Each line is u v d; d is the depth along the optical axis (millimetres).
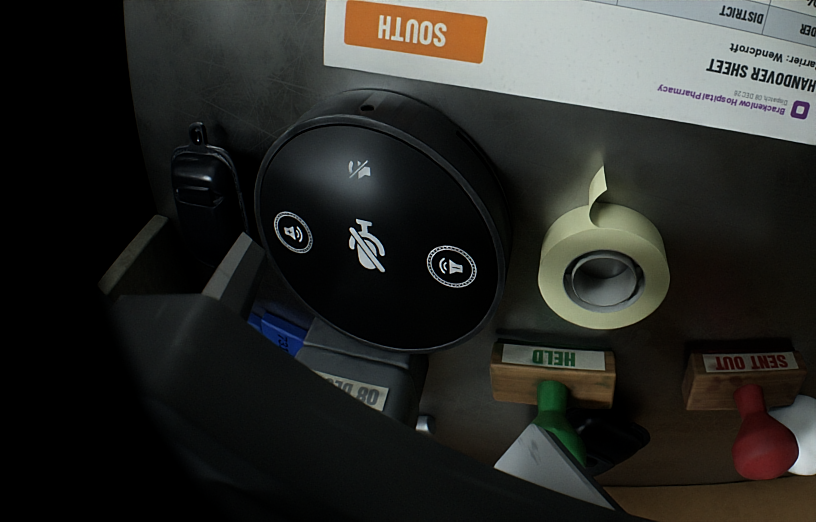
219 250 185
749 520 308
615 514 68
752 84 216
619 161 225
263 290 233
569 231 217
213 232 182
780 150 232
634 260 233
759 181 236
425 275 204
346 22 186
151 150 192
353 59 192
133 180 239
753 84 216
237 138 199
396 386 205
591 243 217
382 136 179
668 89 213
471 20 193
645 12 200
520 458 121
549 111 213
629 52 206
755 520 308
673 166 229
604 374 246
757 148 230
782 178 237
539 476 112
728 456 324
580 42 202
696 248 247
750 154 231
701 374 254
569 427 216
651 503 316
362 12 186
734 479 339
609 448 266
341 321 210
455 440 292
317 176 181
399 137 180
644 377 279
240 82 189
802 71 216
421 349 221
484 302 212
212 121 193
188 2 169
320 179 182
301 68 192
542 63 203
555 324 257
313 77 194
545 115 214
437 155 185
